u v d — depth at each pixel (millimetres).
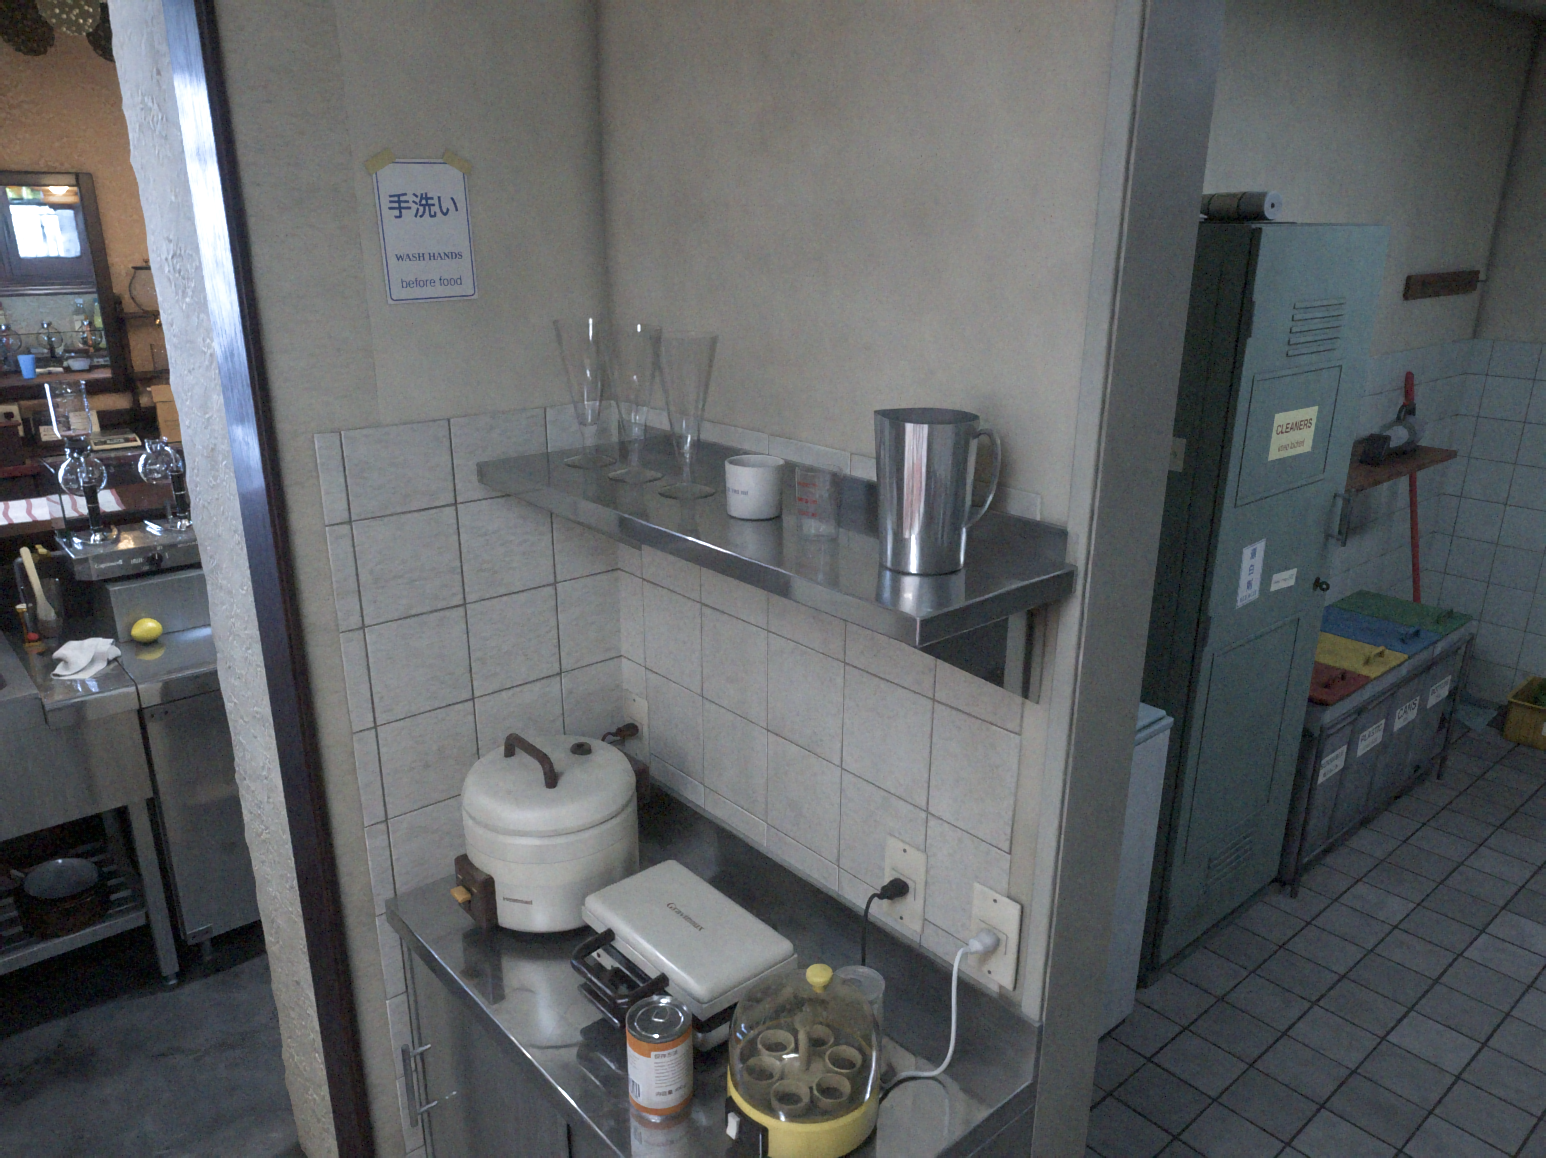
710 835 1759
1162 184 1048
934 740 1357
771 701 1589
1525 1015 2637
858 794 1486
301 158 1366
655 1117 1273
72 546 2642
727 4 1367
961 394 1219
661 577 1736
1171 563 2419
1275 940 2901
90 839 2925
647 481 1478
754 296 1441
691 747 1773
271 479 1425
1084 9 1019
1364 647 3270
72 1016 2601
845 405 1358
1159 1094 2392
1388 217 3404
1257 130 2789
